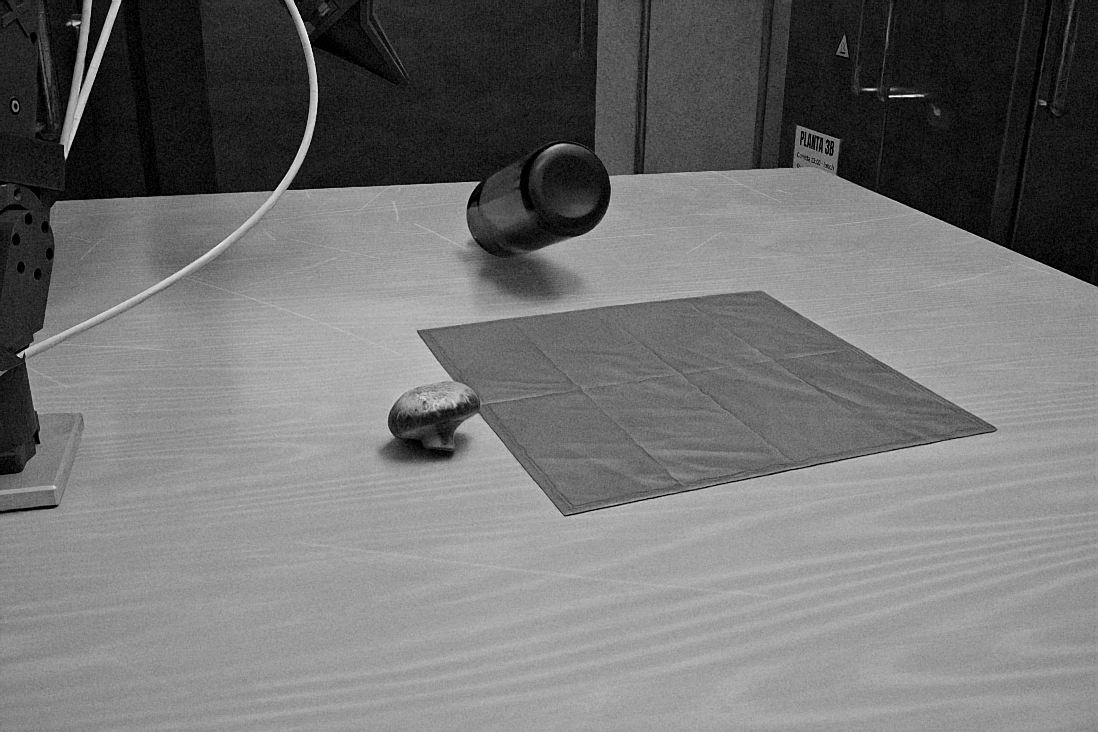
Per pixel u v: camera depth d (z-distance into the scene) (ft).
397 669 1.336
